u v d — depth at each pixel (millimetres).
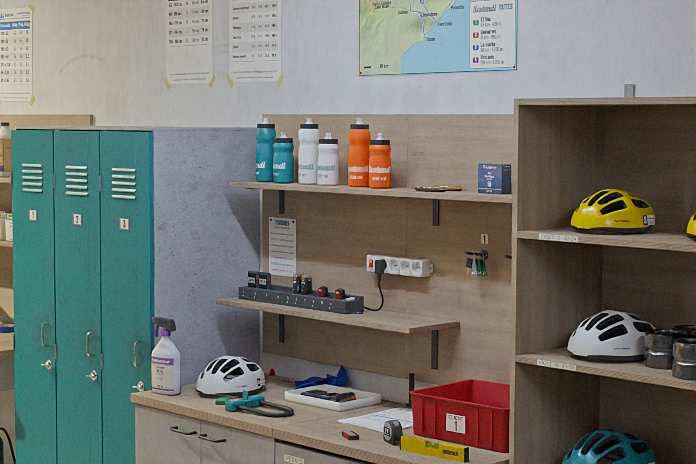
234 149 5172
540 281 3952
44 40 6293
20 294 5590
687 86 3919
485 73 4446
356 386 4945
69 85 6165
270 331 5242
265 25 5197
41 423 5525
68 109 6181
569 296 4046
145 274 4971
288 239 5140
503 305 4420
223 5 5370
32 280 5520
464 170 4509
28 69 6399
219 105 5418
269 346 5251
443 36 4564
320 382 4966
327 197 4980
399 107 4725
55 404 5444
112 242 5108
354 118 4861
